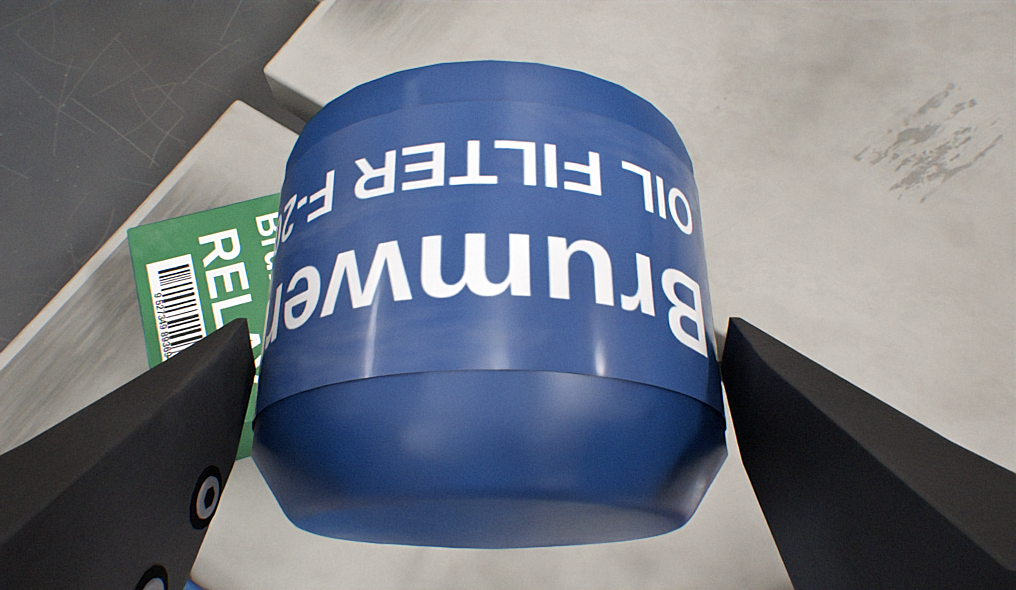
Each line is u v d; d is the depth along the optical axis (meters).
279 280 0.123
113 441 0.091
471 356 0.099
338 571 0.348
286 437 0.109
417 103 0.116
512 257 0.105
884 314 0.388
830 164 0.416
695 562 0.349
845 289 0.392
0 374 0.378
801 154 0.418
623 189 0.115
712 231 0.403
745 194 0.410
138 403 0.099
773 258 0.398
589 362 0.101
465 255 0.105
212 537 0.353
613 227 0.111
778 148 0.419
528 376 0.099
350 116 0.121
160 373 0.106
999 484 0.084
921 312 0.388
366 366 0.102
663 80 0.433
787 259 0.398
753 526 0.354
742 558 0.350
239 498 0.358
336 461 0.105
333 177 0.118
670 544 0.352
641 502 0.107
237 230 0.339
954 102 0.427
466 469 0.099
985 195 0.409
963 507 0.080
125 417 0.096
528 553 0.350
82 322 0.386
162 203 0.408
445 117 0.114
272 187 0.411
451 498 0.101
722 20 0.446
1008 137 0.420
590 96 0.119
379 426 0.100
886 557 0.088
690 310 0.117
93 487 0.087
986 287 0.393
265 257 0.335
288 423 0.108
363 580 0.346
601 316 0.105
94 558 0.088
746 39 0.442
